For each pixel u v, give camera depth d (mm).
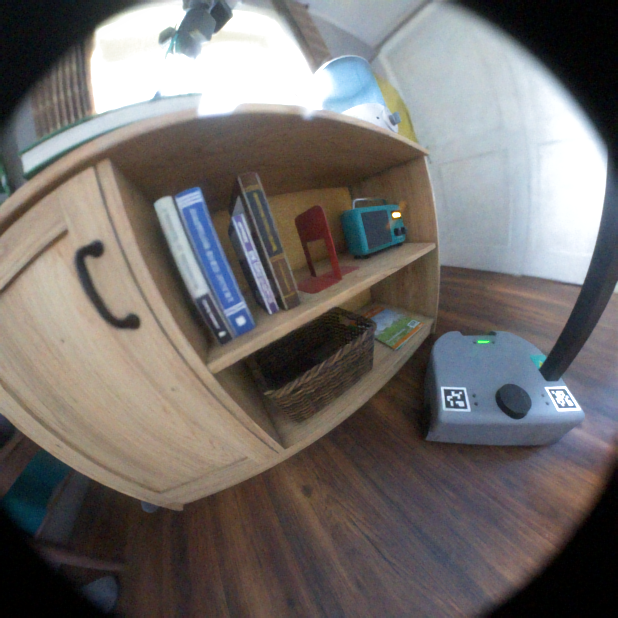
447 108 386
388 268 318
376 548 127
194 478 239
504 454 145
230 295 227
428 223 407
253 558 143
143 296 140
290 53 248
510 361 202
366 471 281
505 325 406
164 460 196
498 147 319
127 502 223
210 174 220
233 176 264
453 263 1035
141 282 135
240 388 321
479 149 418
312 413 393
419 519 144
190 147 131
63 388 94
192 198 162
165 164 136
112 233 101
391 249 478
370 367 457
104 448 133
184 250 177
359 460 313
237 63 223
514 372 179
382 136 207
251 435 263
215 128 118
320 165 331
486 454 172
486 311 524
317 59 246
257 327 258
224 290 221
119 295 122
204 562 124
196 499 271
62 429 90
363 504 216
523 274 551
